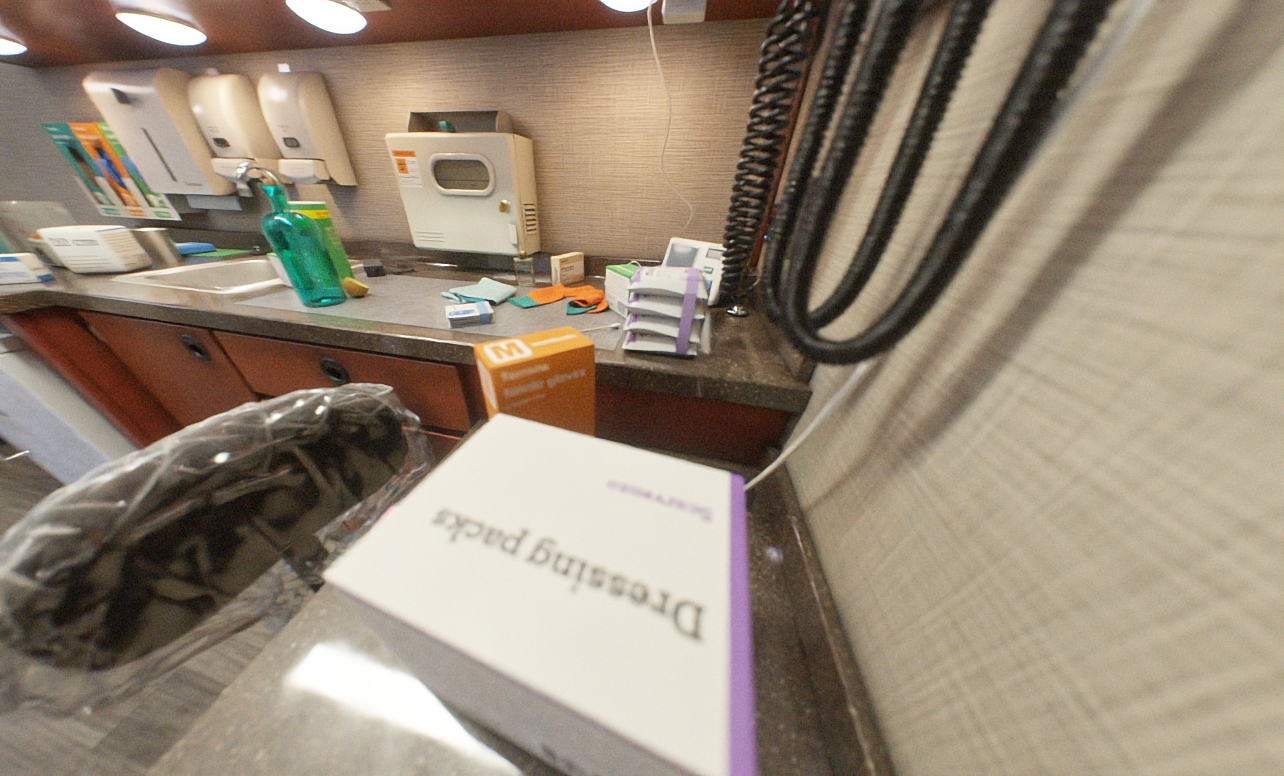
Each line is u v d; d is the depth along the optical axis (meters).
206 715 0.263
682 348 0.459
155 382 0.810
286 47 0.790
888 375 0.276
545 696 0.137
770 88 0.327
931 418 0.227
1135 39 0.147
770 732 0.263
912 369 0.251
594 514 0.207
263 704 0.270
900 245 0.285
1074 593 0.140
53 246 0.748
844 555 0.300
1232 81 0.118
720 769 0.116
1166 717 0.112
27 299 0.675
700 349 0.503
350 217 1.013
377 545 0.185
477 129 0.790
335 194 0.984
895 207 0.218
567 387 0.367
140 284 0.732
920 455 0.231
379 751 0.249
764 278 0.288
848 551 0.295
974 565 0.183
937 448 0.218
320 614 0.327
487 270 0.955
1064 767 0.135
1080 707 0.133
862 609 0.266
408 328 0.546
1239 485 0.105
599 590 0.167
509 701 0.171
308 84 0.790
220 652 0.862
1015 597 0.162
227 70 0.866
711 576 0.175
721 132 0.698
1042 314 0.168
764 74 0.333
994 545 0.175
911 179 0.210
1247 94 0.114
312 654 0.299
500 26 0.657
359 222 1.015
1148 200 0.135
